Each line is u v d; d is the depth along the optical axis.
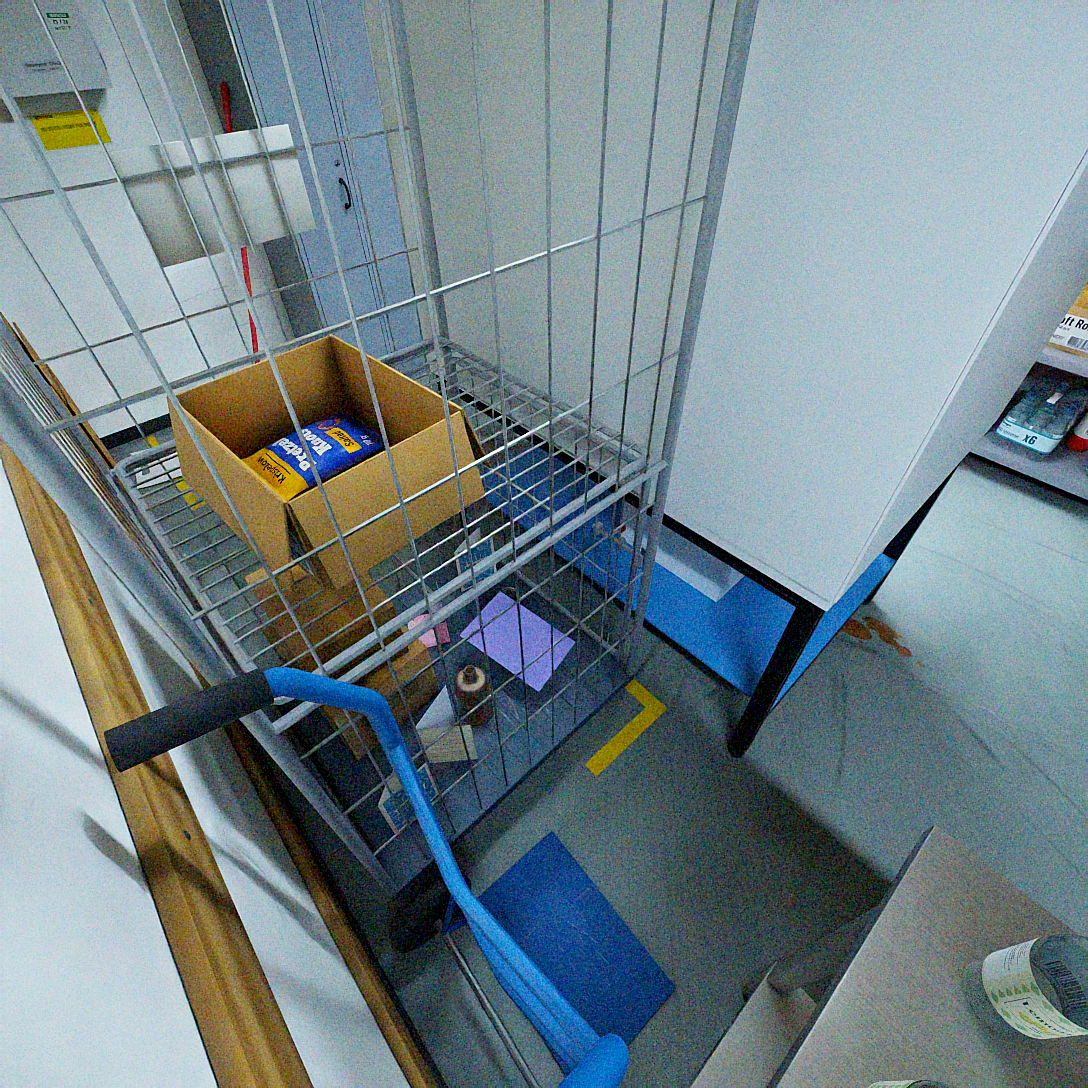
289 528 0.730
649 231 0.910
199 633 0.530
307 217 1.043
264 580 0.558
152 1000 0.354
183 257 0.945
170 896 0.435
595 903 1.314
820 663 1.763
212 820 0.729
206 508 2.324
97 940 0.338
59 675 0.539
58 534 0.783
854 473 0.861
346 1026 0.730
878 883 1.340
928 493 1.159
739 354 0.903
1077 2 0.491
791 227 0.751
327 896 1.046
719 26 0.696
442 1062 1.134
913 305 0.694
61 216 2.120
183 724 0.420
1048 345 2.026
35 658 0.510
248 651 1.830
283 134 0.952
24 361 0.863
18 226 2.059
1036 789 1.485
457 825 1.282
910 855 0.608
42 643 0.548
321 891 1.033
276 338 2.873
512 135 1.016
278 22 0.347
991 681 1.709
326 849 1.413
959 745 1.572
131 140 2.137
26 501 0.768
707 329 0.923
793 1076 0.475
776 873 1.359
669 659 1.782
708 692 1.699
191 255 0.951
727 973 1.226
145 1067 0.309
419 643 1.367
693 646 1.538
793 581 1.067
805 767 1.536
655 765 1.547
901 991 0.513
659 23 0.744
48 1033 0.259
